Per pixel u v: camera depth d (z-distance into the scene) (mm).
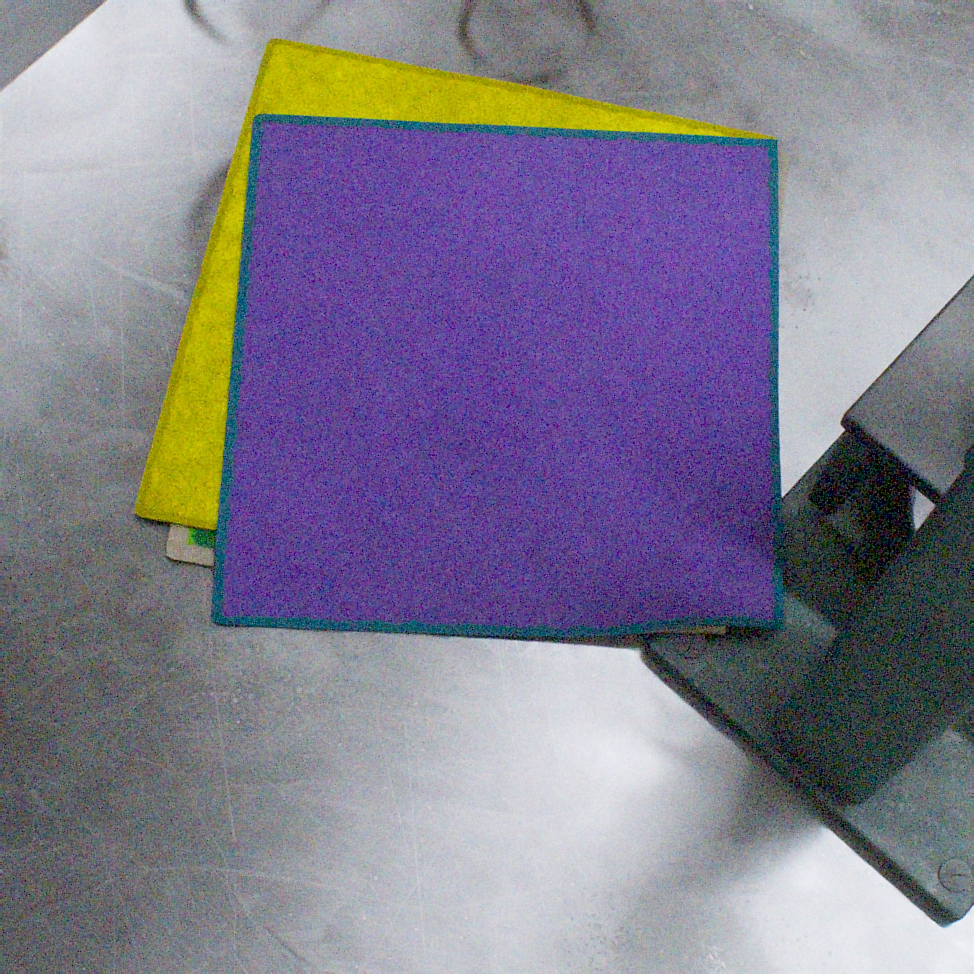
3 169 811
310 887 721
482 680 749
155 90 825
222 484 764
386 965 713
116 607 753
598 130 820
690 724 746
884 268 810
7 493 766
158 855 723
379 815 731
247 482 765
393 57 834
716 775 740
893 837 723
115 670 745
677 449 775
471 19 842
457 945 716
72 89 824
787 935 722
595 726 744
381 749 739
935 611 540
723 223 807
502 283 795
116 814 727
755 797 738
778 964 718
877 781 683
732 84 836
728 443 777
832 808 726
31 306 792
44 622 750
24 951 710
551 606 753
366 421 774
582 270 798
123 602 754
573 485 769
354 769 736
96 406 779
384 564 756
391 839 728
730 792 738
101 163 814
